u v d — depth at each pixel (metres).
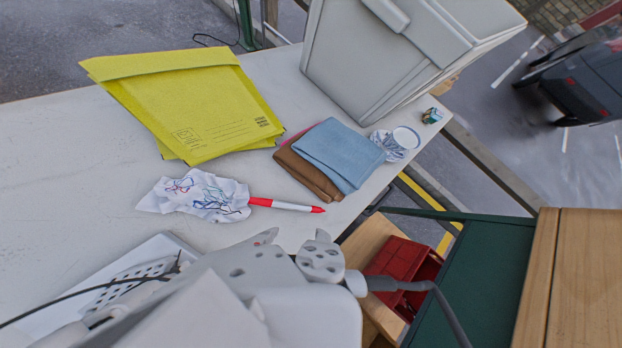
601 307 0.193
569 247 0.257
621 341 0.169
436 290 0.054
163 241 0.178
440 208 1.284
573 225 0.280
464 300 0.294
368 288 0.053
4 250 0.152
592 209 0.284
